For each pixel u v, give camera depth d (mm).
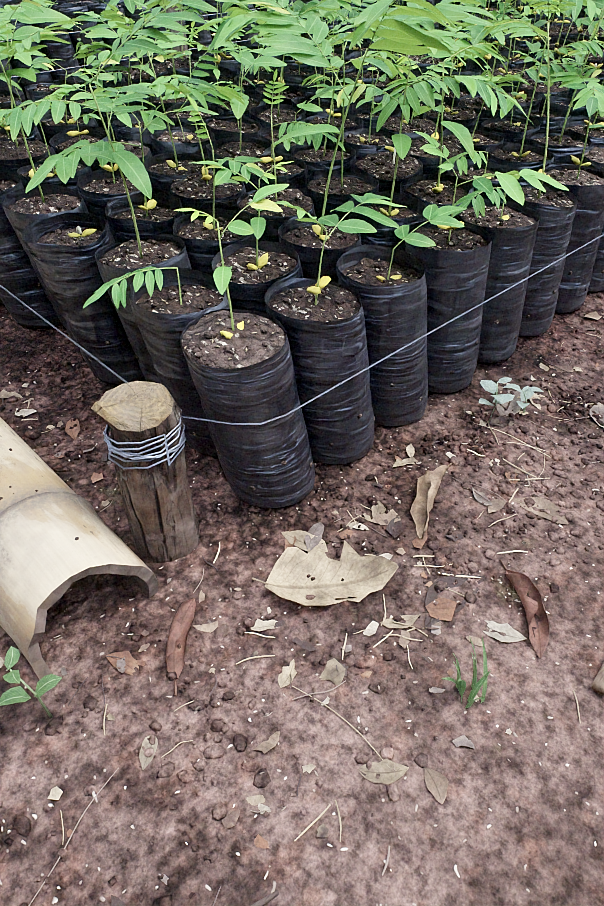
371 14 458
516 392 787
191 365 514
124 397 509
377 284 625
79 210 736
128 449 497
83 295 687
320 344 562
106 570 506
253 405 526
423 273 636
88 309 701
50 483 580
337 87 635
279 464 587
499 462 691
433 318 705
